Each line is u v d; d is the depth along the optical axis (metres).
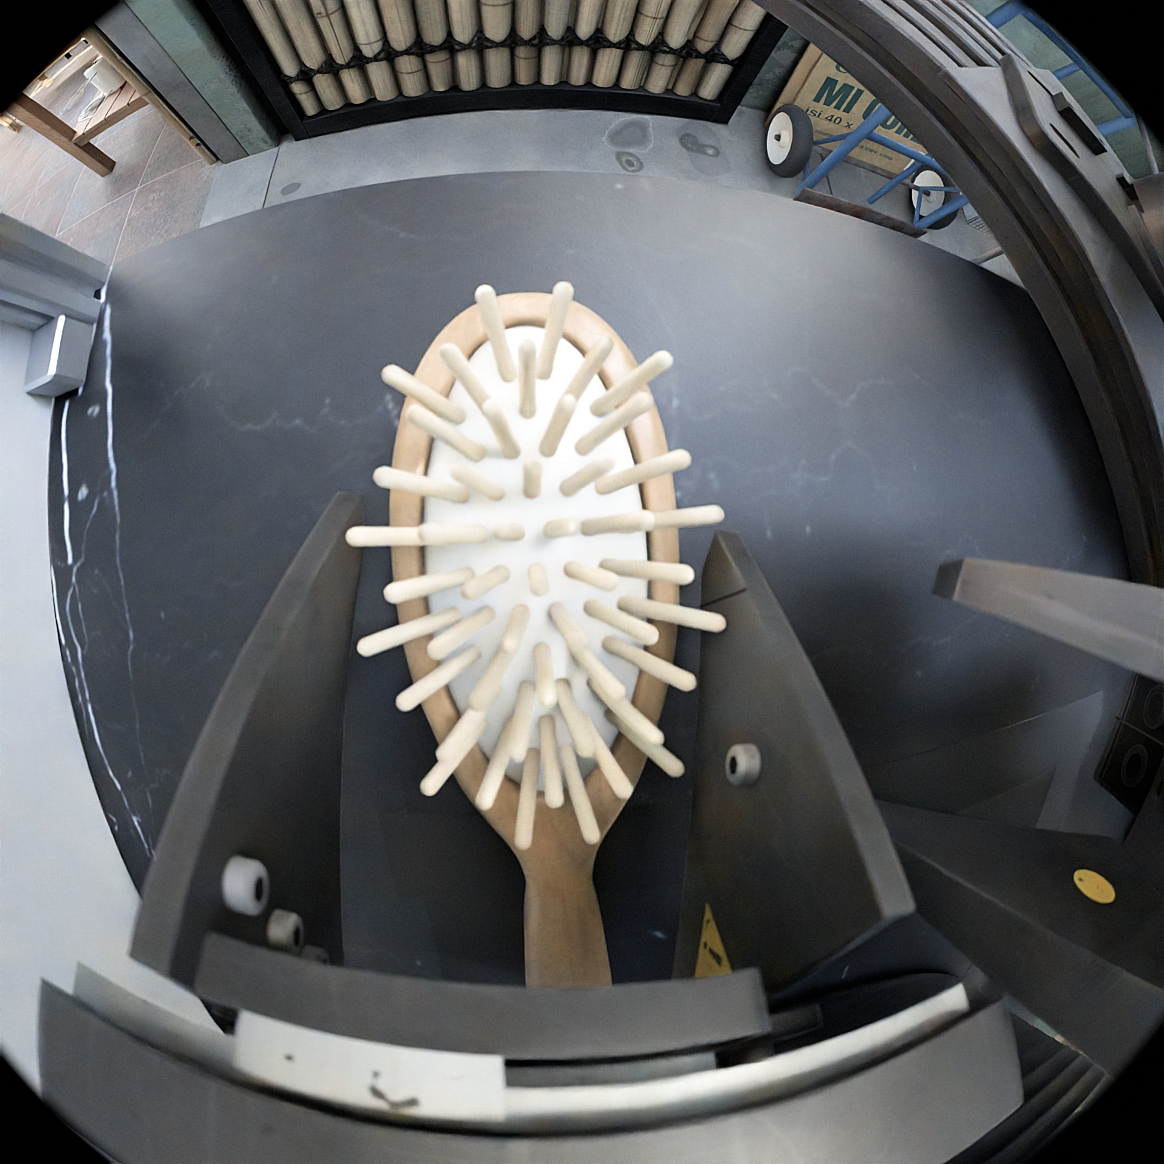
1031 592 0.051
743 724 0.078
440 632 0.102
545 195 0.107
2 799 0.069
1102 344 0.099
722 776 0.083
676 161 0.894
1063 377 0.125
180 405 0.106
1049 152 0.063
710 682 0.093
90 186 0.714
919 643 0.131
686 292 0.113
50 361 0.082
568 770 0.101
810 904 0.051
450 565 0.099
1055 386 0.125
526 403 0.090
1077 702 0.144
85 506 0.106
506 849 0.128
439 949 0.132
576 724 0.088
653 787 0.129
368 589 0.117
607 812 0.109
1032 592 0.051
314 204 0.102
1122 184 0.058
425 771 0.124
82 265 0.081
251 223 0.100
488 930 0.132
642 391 0.098
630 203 0.109
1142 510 0.118
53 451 0.102
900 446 0.123
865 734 0.133
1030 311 0.120
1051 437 0.127
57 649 0.108
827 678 0.129
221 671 0.116
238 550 0.113
